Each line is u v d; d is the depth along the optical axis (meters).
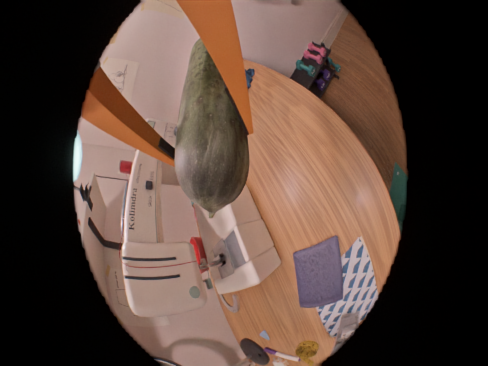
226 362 0.163
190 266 0.137
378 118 0.307
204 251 0.305
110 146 0.370
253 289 0.246
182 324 0.226
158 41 0.265
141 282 0.074
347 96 0.528
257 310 0.224
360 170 0.107
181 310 0.090
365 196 0.097
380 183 0.073
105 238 0.179
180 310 0.089
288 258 0.193
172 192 0.588
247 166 0.073
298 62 0.555
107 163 0.323
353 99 0.486
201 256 0.290
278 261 0.194
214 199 0.061
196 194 0.057
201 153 0.052
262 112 0.277
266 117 0.266
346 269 0.099
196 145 0.053
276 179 0.236
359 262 0.082
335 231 0.133
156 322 0.162
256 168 0.280
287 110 0.222
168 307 0.079
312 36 0.490
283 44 0.527
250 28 0.413
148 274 0.089
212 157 0.053
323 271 0.124
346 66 0.469
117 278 0.145
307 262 0.152
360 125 0.465
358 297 0.056
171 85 0.455
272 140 0.250
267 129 0.262
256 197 0.273
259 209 0.263
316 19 0.363
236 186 0.066
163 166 0.274
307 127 0.187
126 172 0.165
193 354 0.144
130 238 0.099
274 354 0.124
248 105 0.056
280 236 0.215
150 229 0.132
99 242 0.126
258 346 0.178
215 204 0.065
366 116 0.408
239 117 0.063
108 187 0.289
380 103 0.258
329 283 0.108
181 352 0.125
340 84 0.561
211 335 0.249
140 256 0.094
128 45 0.157
